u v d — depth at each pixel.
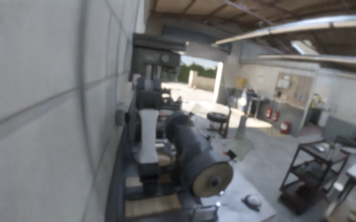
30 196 0.094
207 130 3.808
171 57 0.998
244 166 2.491
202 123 4.256
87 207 0.240
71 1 0.144
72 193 0.188
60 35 0.141
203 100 7.717
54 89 0.147
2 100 0.068
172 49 0.962
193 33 5.374
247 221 0.517
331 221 1.179
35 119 0.114
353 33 3.469
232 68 7.134
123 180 0.601
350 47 4.090
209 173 0.439
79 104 0.237
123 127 0.917
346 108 4.246
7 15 0.057
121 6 0.478
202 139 0.588
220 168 0.448
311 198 1.383
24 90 0.093
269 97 5.537
